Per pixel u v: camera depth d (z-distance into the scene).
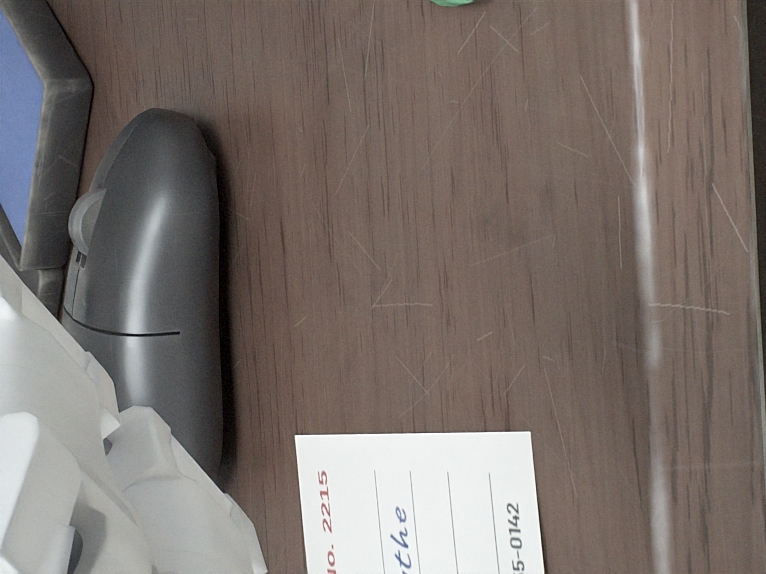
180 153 0.452
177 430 0.456
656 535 0.319
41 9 0.575
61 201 0.571
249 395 0.470
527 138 0.342
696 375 0.319
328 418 0.430
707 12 0.317
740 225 0.322
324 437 0.432
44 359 0.134
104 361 0.455
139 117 0.472
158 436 0.154
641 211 0.313
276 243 0.446
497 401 0.361
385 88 0.389
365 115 0.398
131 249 0.450
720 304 0.321
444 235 0.373
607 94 0.318
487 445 0.365
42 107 0.546
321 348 0.429
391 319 0.397
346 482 0.423
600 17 0.317
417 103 0.377
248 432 0.473
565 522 0.343
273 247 0.448
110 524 0.107
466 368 0.370
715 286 0.320
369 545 0.415
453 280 0.371
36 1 0.578
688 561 0.320
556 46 0.330
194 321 0.456
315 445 0.437
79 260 0.473
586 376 0.332
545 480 0.348
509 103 0.346
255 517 0.474
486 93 0.353
